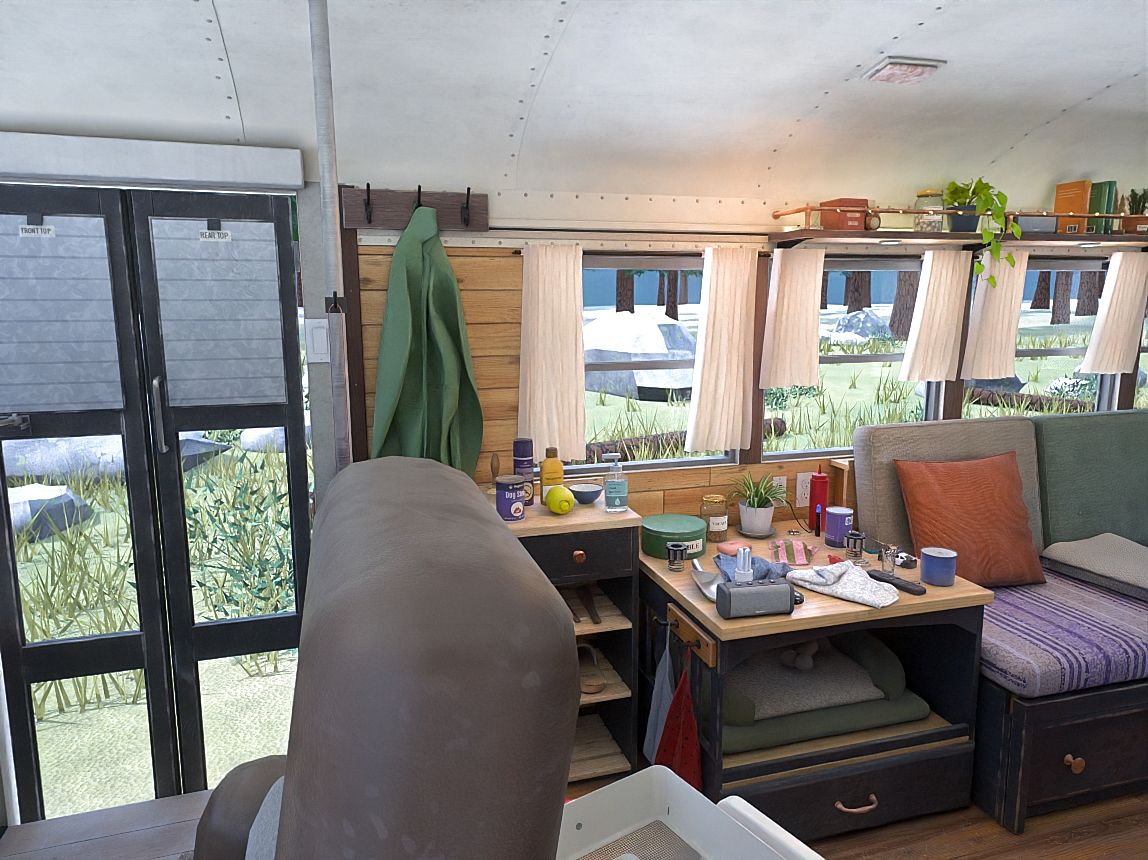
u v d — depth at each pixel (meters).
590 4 1.524
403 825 0.211
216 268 1.937
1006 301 2.596
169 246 1.900
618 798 0.962
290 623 2.131
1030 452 2.517
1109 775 2.006
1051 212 2.501
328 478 2.081
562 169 2.118
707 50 1.736
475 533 0.274
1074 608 2.158
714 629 1.732
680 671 1.954
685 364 2.388
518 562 0.259
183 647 2.059
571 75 1.796
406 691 0.209
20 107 1.696
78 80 1.650
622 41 1.674
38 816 2.021
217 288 1.945
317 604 0.245
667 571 2.053
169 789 2.106
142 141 1.774
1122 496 2.615
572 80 1.817
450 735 0.210
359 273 2.024
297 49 1.618
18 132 1.708
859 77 1.917
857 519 2.498
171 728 2.089
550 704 0.223
